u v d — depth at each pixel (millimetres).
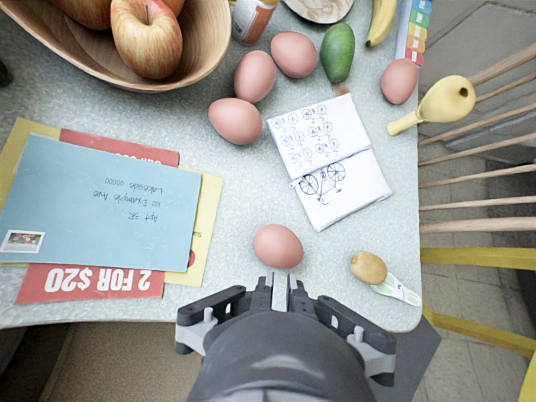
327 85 511
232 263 388
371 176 499
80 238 319
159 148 372
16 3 302
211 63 348
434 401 1421
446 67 1238
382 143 540
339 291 447
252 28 421
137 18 314
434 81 1313
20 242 301
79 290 314
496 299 1712
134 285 334
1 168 312
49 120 335
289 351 96
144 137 371
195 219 376
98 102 358
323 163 458
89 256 319
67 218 318
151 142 374
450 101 439
